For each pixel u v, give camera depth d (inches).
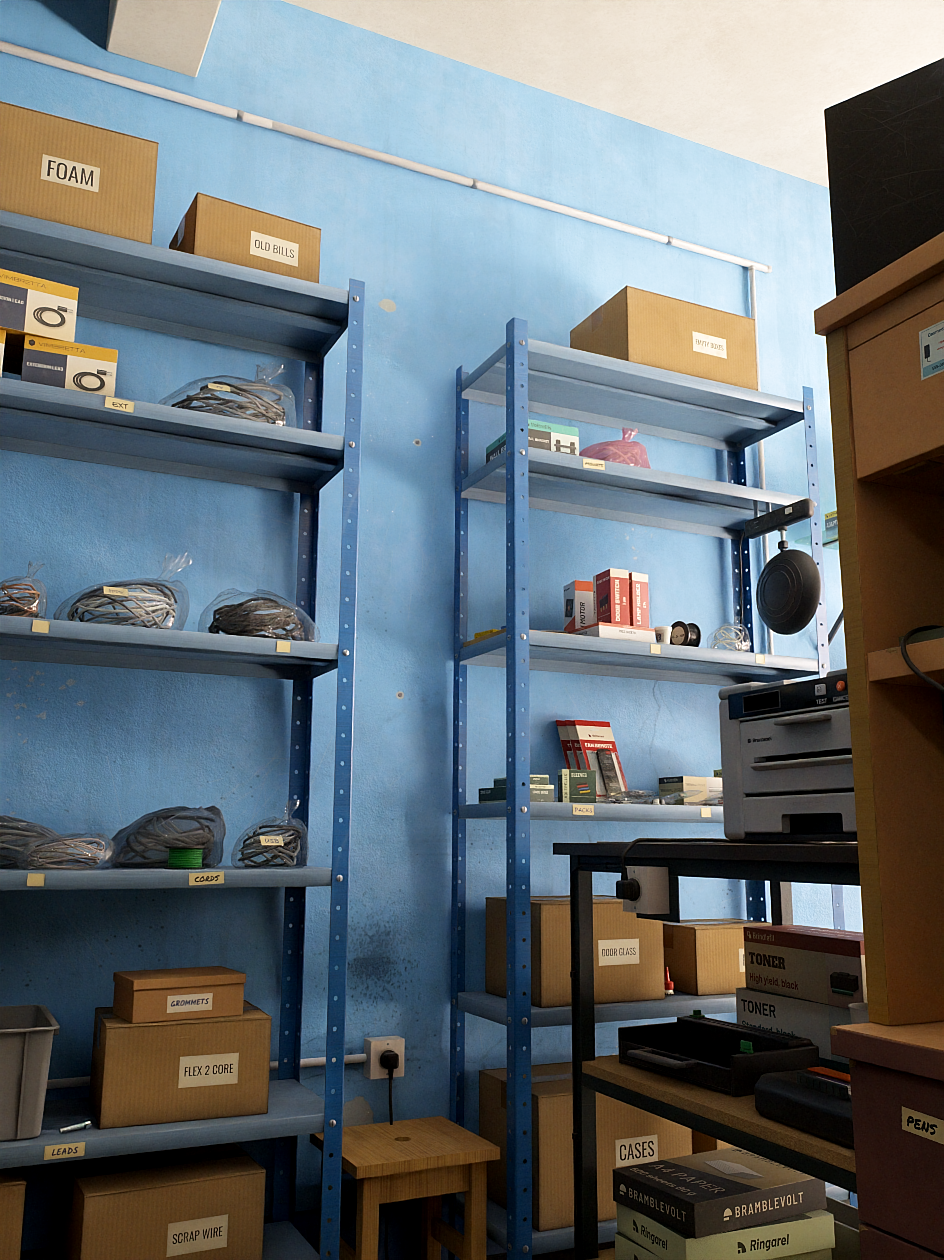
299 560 92.16
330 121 102.08
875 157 51.38
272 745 89.24
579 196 113.62
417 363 101.58
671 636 96.85
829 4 102.10
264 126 98.35
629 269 114.84
